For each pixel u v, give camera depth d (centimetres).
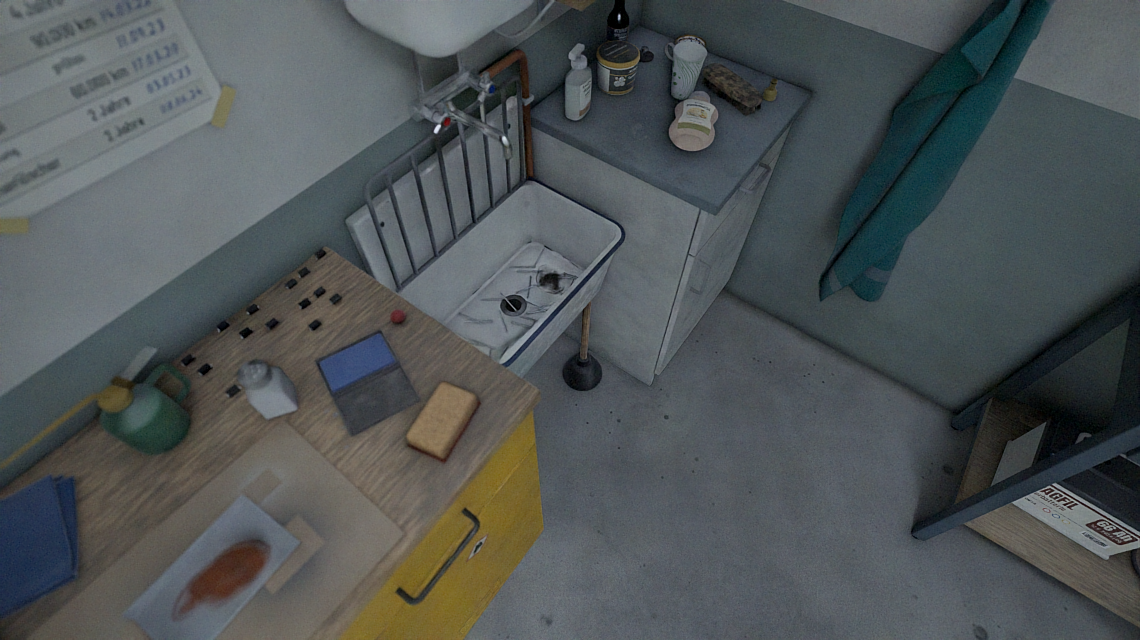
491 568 123.6
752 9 136.5
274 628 66.7
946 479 171.4
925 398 187.0
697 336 199.4
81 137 63.4
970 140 115.8
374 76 92.5
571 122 131.0
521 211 144.7
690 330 186.7
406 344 89.9
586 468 171.3
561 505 164.9
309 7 77.8
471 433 81.5
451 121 96.0
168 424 76.7
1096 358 143.8
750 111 134.6
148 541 71.9
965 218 139.7
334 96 88.2
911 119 124.8
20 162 60.1
